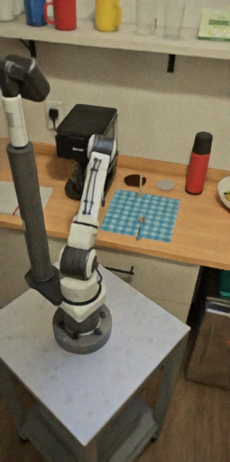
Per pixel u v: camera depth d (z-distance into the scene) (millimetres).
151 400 1832
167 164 1668
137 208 1511
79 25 1300
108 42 1194
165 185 1616
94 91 1544
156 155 1668
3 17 1308
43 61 1515
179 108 1501
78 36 1205
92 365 1002
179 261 1369
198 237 1390
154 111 1536
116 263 1464
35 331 1076
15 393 1367
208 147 1434
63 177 1667
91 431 878
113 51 1420
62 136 1355
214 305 1496
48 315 1118
